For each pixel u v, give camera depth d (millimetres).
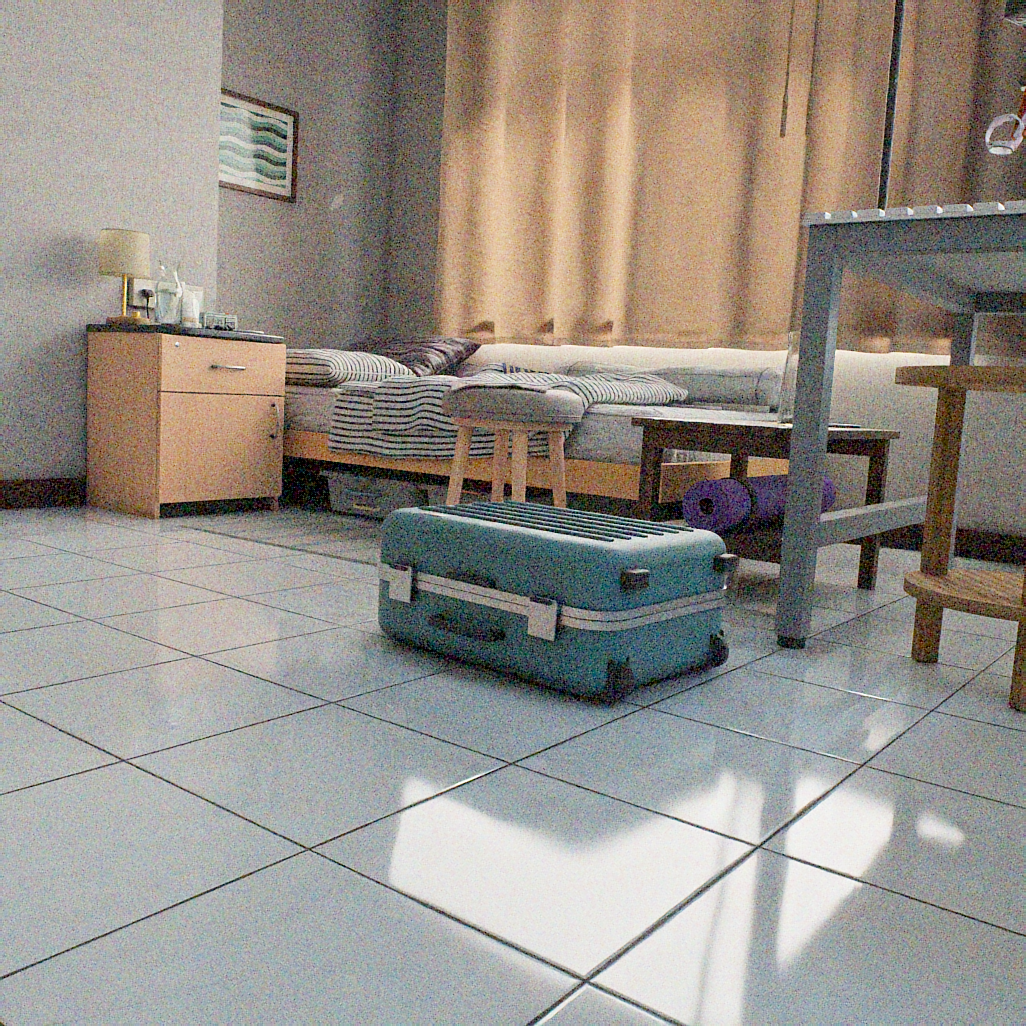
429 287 4288
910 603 2243
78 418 3048
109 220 3053
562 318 3643
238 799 1001
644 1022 679
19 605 1750
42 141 2865
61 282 2957
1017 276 2148
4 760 1063
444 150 3964
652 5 3364
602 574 1340
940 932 819
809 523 1725
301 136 3990
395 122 4354
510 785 1077
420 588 1552
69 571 2066
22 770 1040
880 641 1854
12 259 2837
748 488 2128
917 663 1705
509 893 844
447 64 3927
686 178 3409
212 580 2059
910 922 832
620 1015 685
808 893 873
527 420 2191
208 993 683
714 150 3345
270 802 998
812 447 1714
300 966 721
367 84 4231
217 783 1037
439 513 1601
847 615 2073
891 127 1866
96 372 3004
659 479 2240
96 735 1152
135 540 2489
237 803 991
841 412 3241
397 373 3377
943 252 1598
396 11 4313
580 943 773
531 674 1420
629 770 1140
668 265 3454
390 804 1010
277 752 1133
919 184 2880
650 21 3374
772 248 3250
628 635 1375
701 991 719
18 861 849
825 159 3117
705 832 987
